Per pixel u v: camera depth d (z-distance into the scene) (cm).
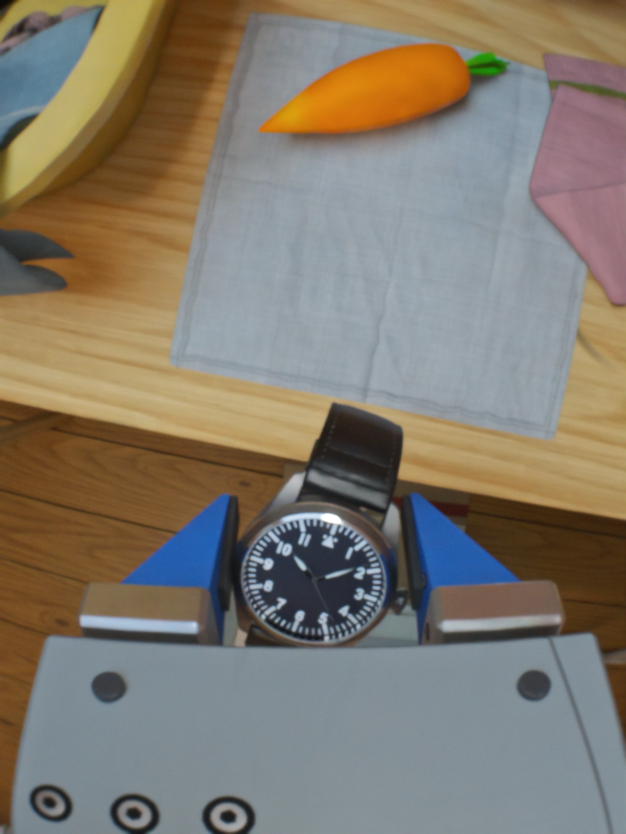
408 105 30.0
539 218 34.0
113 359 35.3
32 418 107.7
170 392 35.5
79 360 35.4
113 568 128.8
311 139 33.5
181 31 32.8
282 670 11.2
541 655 11.3
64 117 19.8
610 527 126.8
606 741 9.6
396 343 35.0
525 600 12.8
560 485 36.0
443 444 35.8
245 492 126.5
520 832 8.4
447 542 15.2
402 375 35.2
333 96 29.4
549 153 33.3
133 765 9.5
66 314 35.0
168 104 33.5
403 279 34.6
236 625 92.8
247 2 32.5
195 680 11.0
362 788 9.3
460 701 10.6
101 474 126.4
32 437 125.6
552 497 36.1
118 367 35.4
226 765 9.6
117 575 129.0
